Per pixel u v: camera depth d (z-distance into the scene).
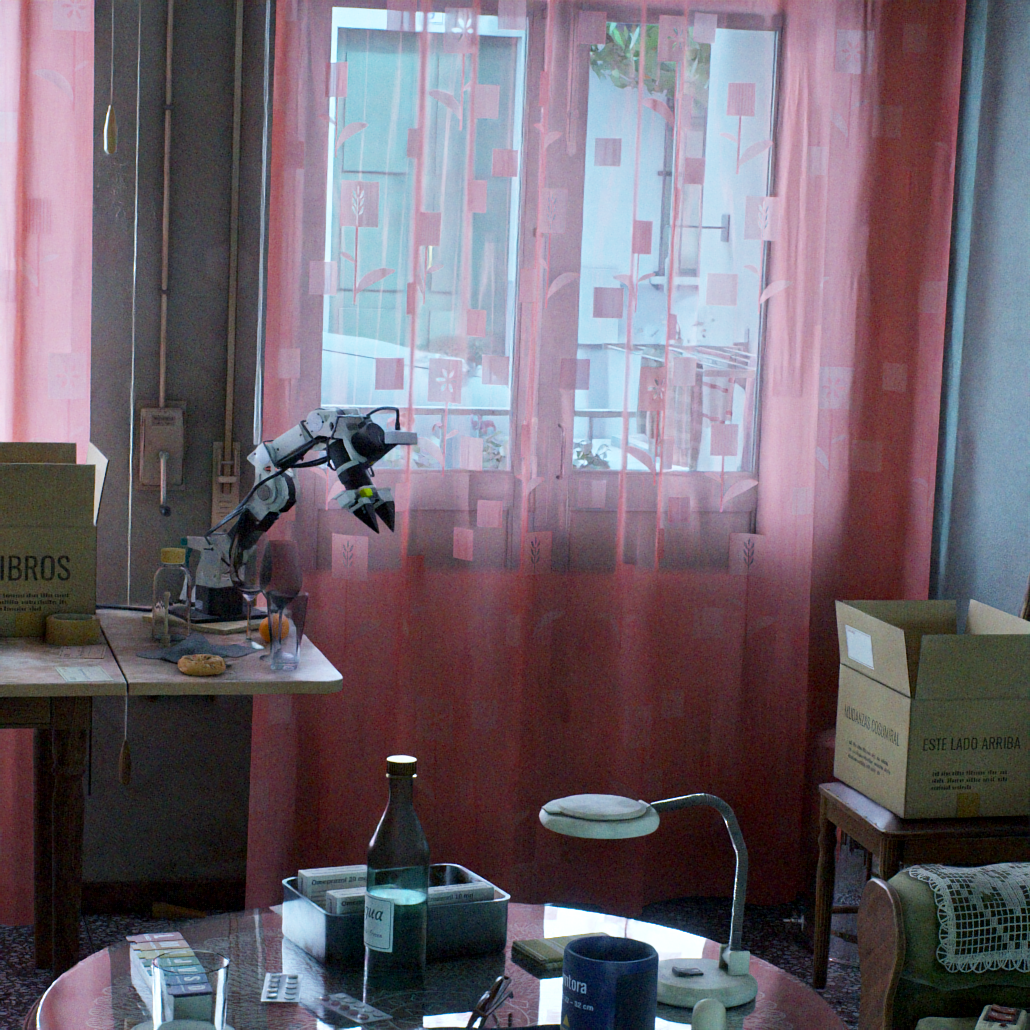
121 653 4.828
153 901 5.711
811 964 5.521
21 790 5.418
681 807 2.899
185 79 5.479
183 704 5.674
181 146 5.497
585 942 2.681
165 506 5.467
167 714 5.669
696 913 5.872
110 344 5.521
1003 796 5.003
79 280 5.306
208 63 5.486
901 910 3.899
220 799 5.726
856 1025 5.130
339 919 2.956
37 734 5.202
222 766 5.717
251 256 5.568
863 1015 4.009
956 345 5.864
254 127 5.530
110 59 5.435
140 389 5.551
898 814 4.977
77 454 5.358
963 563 5.820
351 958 2.969
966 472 5.807
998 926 3.890
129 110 5.460
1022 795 5.014
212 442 5.606
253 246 5.566
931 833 4.956
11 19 5.254
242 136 5.526
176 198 5.511
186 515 5.615
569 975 2.625
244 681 4.619
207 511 5.625
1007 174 5.607
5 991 5.130
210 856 5.740
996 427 5.654
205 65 5.485
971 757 4.973
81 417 5.355
